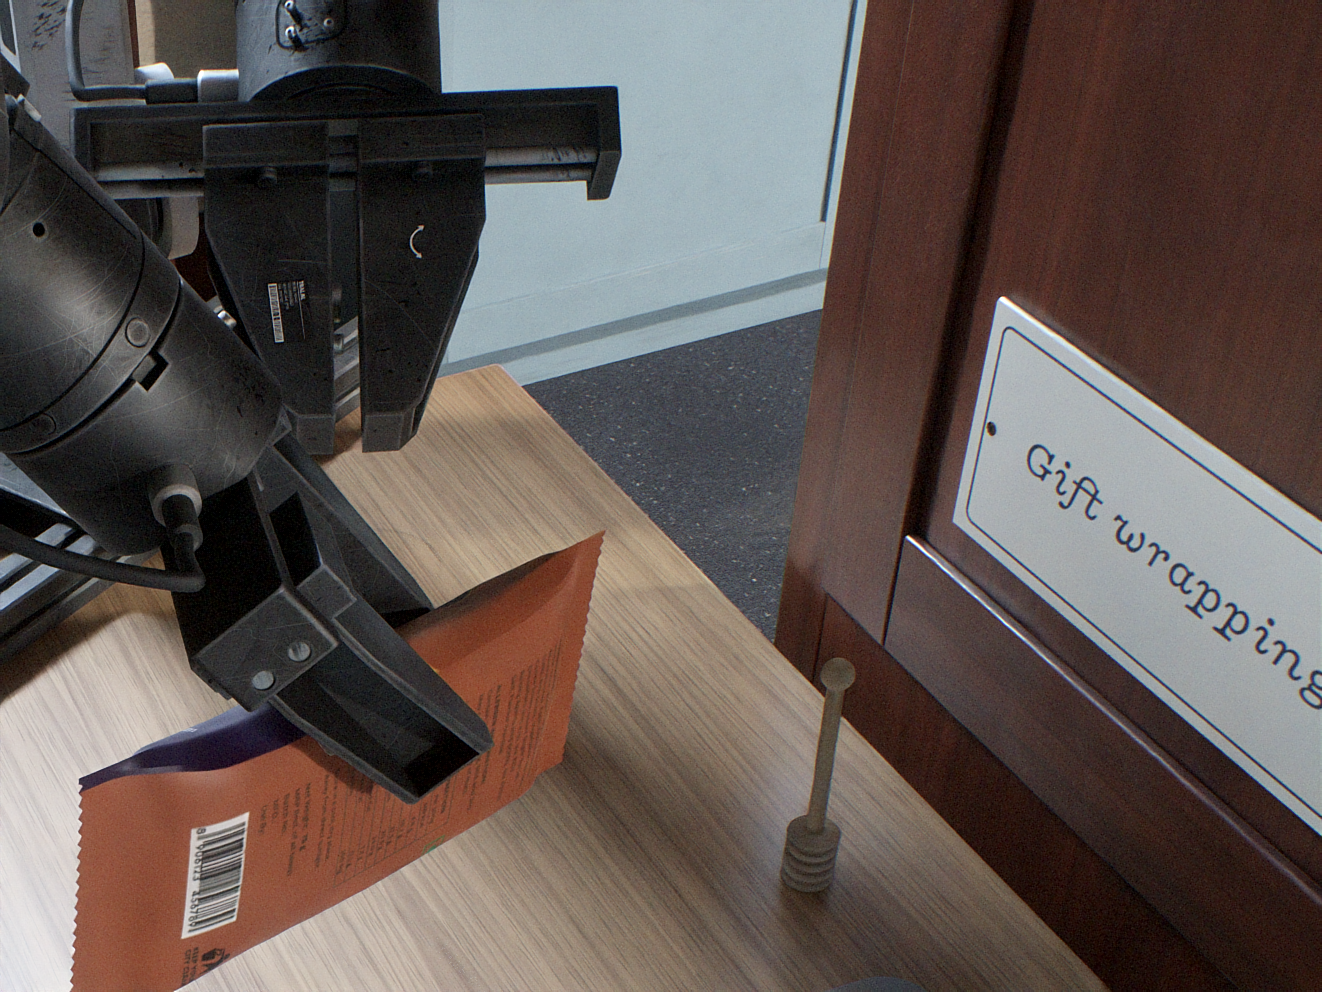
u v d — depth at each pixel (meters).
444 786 0.589
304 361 0.596
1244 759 0.764
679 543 2.601
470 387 1.200
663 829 0.929
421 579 1.074
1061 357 0.797
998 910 0.879
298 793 0.541
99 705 1.021
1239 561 0.740
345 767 0.550
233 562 0.485
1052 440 0.814
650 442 2.764
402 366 0.594
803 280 2.928
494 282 2.719
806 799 0.936
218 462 0.501
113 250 0.480
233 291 0.603
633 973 0.869
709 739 0.969
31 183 0.466
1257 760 0.759
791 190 2.778
